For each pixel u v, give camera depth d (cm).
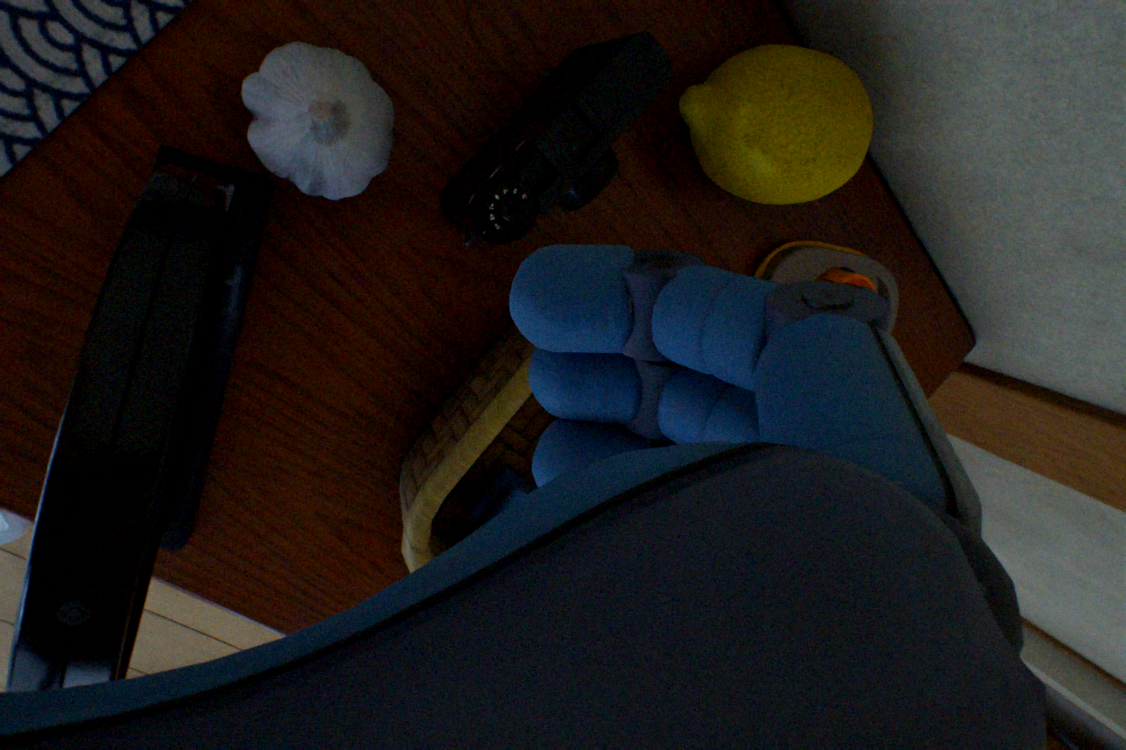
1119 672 107.8
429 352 34.8
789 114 30.4
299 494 34.6
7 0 24.2
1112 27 24.8
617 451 10.2
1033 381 50.5
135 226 16.2
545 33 31.9
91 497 14.1
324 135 25.5
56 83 25.5
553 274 8.7
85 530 14.1
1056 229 35.5
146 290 15.4
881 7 31.7
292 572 35.8
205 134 28.1
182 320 15.5
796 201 34.3
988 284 44.2
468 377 35.0
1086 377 45.0
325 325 32.4
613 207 36.0
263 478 33.6
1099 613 88.4
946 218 41.5
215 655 124.9
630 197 36.2
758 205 39.4
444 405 35.2
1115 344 39.9
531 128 28.5
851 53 35.6
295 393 32.9
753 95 30.6
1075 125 29.4
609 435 10.3
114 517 14.3
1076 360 44.2
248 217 26.5
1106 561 70.8
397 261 32.7
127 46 25.9
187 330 15.5
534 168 27.9
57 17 24.9
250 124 26.6
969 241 41.8
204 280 16.2
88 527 14.1
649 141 35.6
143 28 25.9
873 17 32.5
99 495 14.2
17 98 25.2
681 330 8.1
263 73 25.5
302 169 26.5
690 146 36.6
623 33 33.3
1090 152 30.0
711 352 7.9
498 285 35.0
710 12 34.6
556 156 27.4
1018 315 44.7
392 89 30.2
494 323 35.6
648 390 9.7
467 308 34.8
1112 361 41.5
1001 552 98.4
